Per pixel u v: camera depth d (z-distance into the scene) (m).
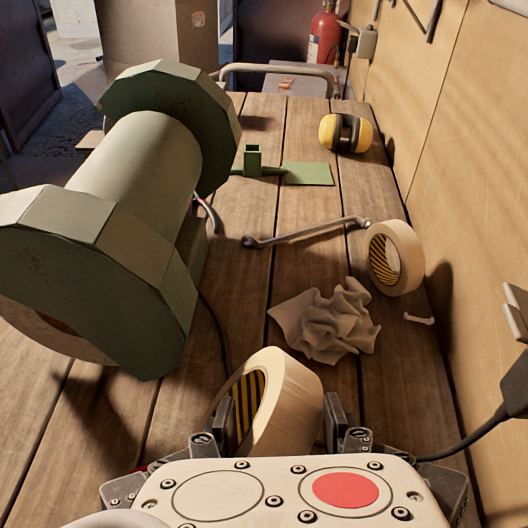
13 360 0.480
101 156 0.409
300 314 0.559
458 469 0.407
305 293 0.573
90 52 4.452
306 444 0.195
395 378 0.491
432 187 0.625
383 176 0.838
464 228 0.500
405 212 0.789
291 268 0.627
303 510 0.102
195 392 0.468
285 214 0.725
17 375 0.465
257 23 2.413
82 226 0.270
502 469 0.354
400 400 0.469
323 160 0.873
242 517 0.100
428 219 0.635
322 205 0.750
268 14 2.281
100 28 1.760
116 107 0.526
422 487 0.113
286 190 0.781
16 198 0.284
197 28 1.573
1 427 0.415
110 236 0.277
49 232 0.257
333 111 1.077
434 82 0.628
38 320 0.363
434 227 0.607
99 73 3.847
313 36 1.700
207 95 0.507
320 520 0.097
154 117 0.481
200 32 1.598
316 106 1.098
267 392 0.215
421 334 0.542
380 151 0.920
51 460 0.395
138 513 0.090
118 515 0.093
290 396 0.205
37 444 0.409
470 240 0.481
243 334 0.533
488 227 0.436
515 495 0.329
